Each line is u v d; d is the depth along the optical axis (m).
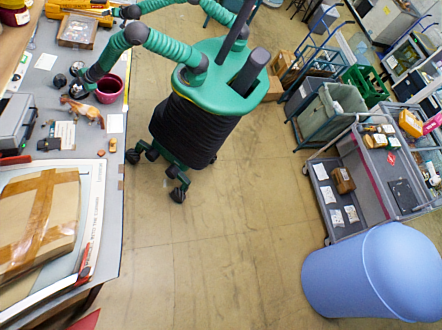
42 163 1.149
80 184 1.101
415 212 1.990
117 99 1.512
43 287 0.973
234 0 3.376
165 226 1.958
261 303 1.906
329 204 2.534
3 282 0.909
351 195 2.713
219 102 1.356
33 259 0.898
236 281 1.927
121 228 1.142
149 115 2.455
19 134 1.074
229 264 1.982
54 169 1.036
